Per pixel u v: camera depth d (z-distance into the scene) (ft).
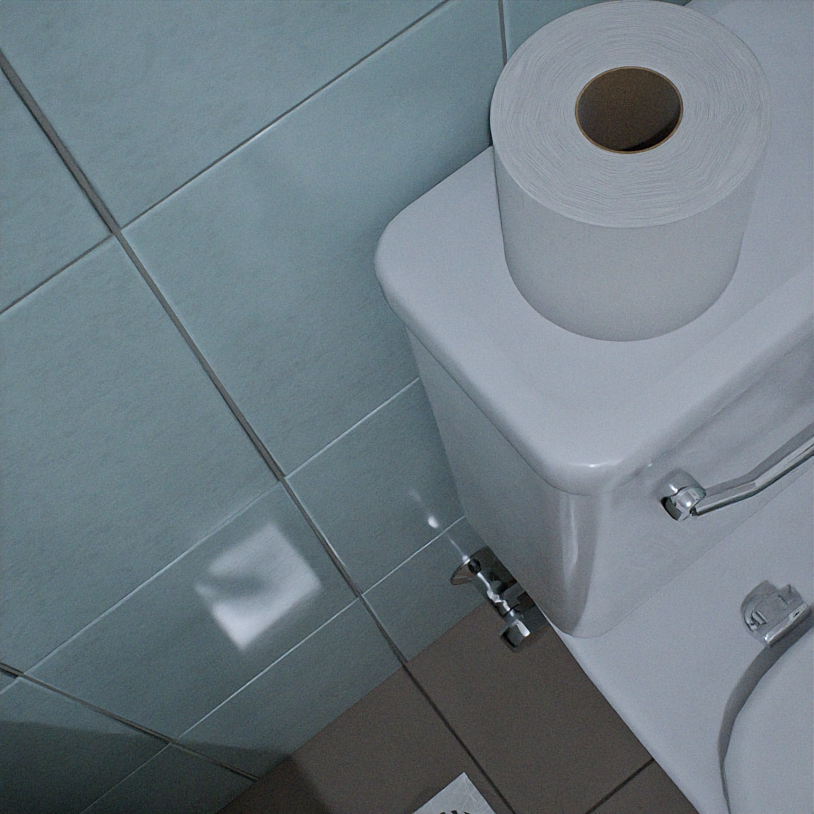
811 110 1.881
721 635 2.882
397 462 2.840
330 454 2.568
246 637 3.076
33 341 1.665
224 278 1.842
